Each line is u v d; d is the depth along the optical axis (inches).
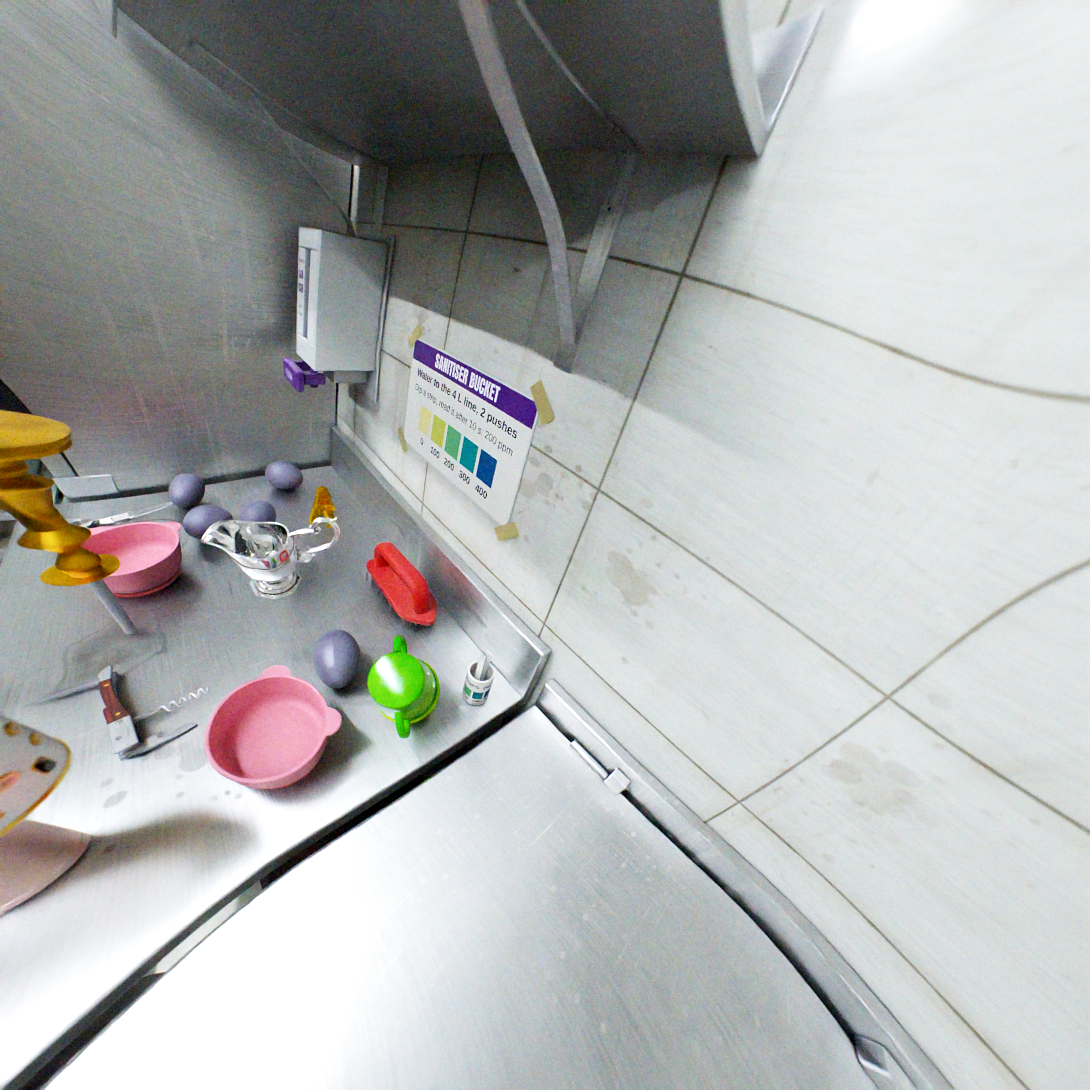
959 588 7.53
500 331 15.96
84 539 12.05
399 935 10.06
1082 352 5.81
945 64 6.17
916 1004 10.48
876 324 7.51
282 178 19.31
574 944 11.03
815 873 11.58
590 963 10.69
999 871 8.26
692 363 10.93
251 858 10.82
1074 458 6.06
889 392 7.71
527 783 15.78
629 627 15.17
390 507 25.91
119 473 21.54
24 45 14.49
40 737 7.84
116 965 9.04
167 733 12.81
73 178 15.66
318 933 9.60
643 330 11.69
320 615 20.34
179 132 16.49
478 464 19.06
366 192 20.95
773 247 8.48
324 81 11.40
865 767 9.80
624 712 16.52
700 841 14.06
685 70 6.29
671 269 10.49
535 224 13.24
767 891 12.46
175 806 11.24
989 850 8.25
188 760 12.37
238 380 24.16
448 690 19.22
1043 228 5.82
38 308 16.61
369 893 10.71
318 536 25.39
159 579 17.16
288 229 20.97
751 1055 10.22
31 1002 8.74
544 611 18.54
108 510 20.61
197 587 18.69
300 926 9.61
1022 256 5.96
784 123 7.53
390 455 25.96
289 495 27.95
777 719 11.63
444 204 16.32
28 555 16.89
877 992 11.16
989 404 6.54
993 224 6.07
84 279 16.85
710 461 11.37
